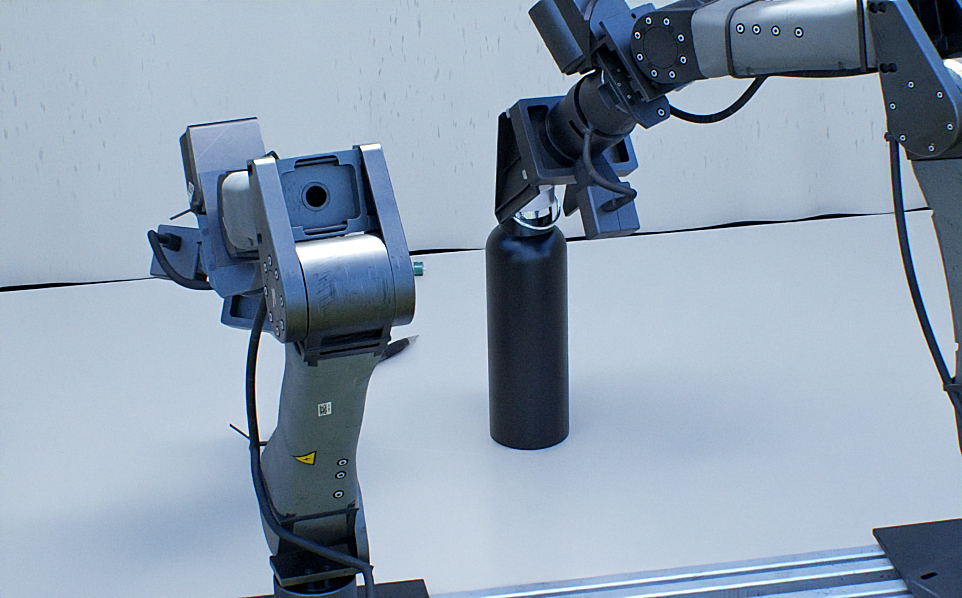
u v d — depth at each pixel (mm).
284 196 1625
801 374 2374
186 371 2415
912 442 2234
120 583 2031
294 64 2581
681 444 2243
